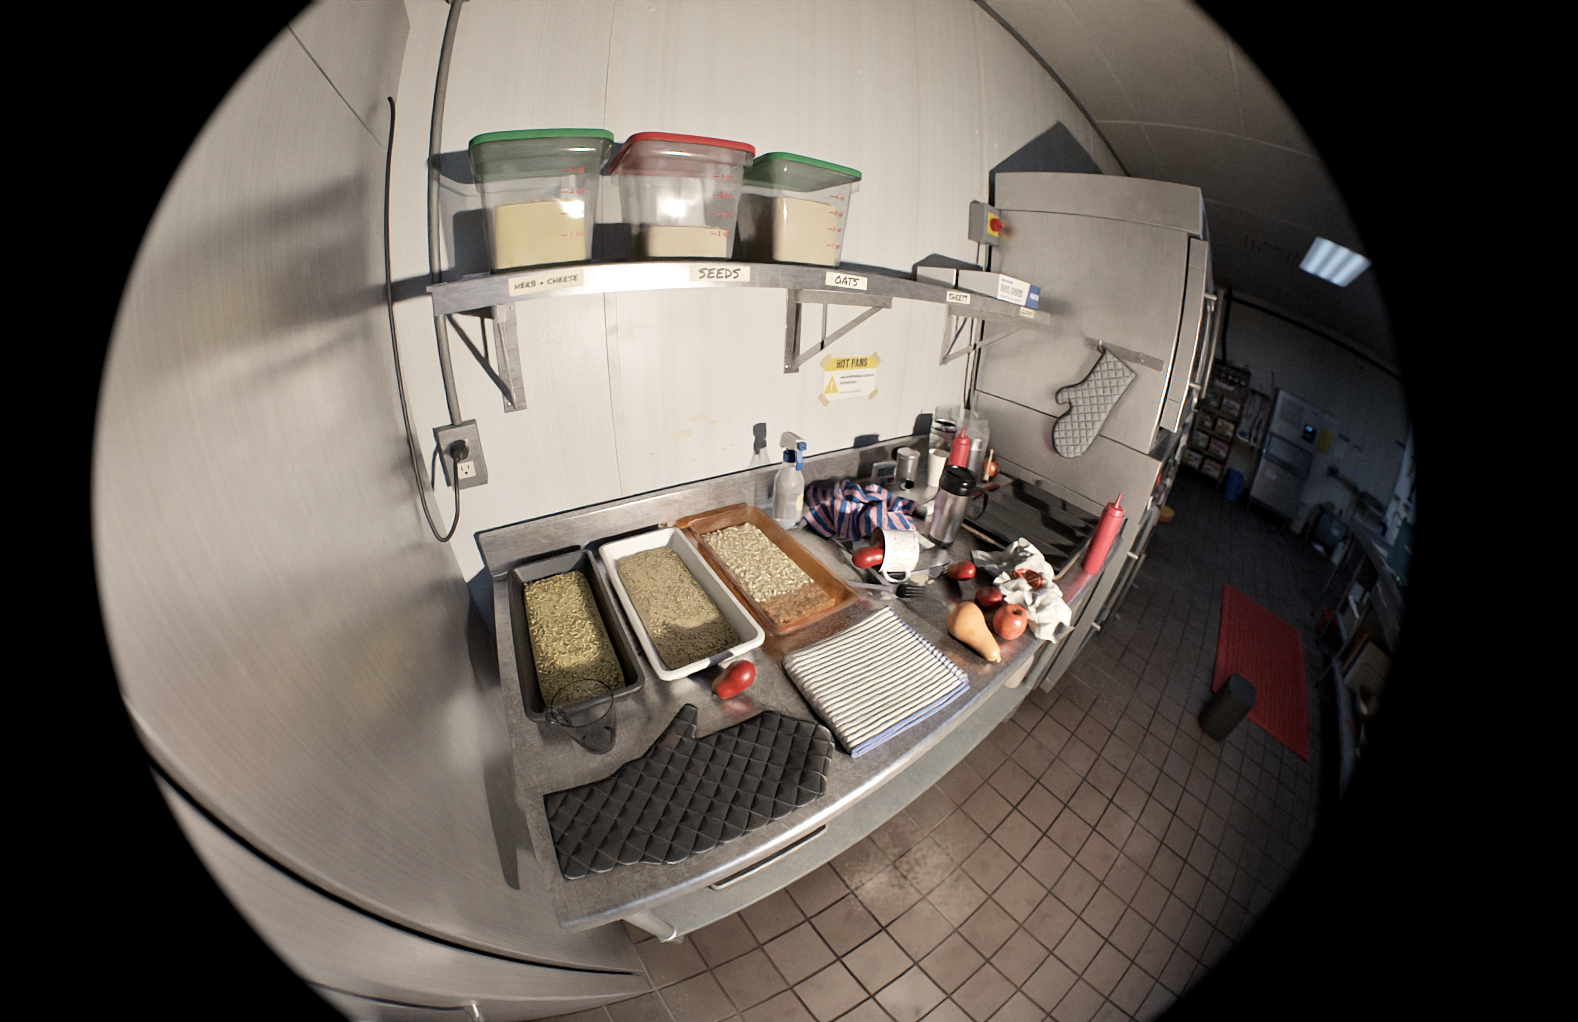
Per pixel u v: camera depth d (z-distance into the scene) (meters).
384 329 0.441
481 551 0.777
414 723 0.308
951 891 0.818
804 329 0.963
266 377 0.165
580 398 0.771
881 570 0.807
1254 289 2.311
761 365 0.947
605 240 0.662
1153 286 0.719
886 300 0.687
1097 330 0.915
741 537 0.926
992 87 0.883
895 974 0.608
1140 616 1.786
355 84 0.178
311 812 0.107
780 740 0.493
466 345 0.615
